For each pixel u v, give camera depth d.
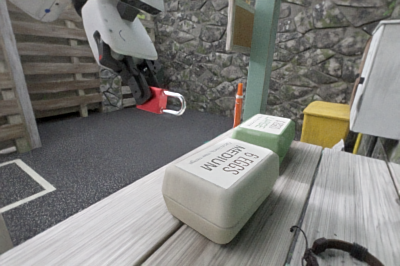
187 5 3.881
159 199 0.298
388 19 2.416
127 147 2.519
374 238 0.243
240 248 0.225
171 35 4.268
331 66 2.859
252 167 0.253
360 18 2.555
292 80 3.201
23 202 1.523
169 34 4.285
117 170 2.008
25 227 1.308
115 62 0.299
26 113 2.247
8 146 2.237
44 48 2.946
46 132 2.890
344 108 2.401
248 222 0.262
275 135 0.368
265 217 0.271
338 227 0.258
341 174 0.383
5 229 0.432
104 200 0.291
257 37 0.528
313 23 2.860
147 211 0.274
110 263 0.202
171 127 3.293
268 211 0.282
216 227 0.209
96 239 0.228
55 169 1.978
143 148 2.510
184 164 0.253
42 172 1.919
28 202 1.527
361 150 1.973
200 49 3.979
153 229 0.245
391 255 0.222
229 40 0.501
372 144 1.323
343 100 2.891
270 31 0.507
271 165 0.275
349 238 0.242
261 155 0.285
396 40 0.906
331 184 0.350
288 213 0.279
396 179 0.373
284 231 0.249
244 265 0.206
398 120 0.973
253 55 0.546
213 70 3.926
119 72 0.312
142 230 0.243
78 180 1.821
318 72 2.970
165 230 0.245
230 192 0.207
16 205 1.490
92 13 0.301
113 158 2.237
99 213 0.266
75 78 3.438
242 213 0.220
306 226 0.258
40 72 2.972
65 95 3.422
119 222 0.253
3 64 1.988
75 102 3.469
